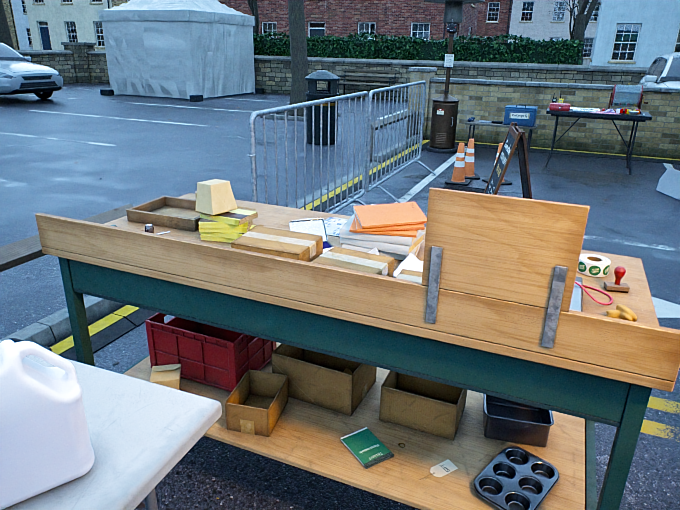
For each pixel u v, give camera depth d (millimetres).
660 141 7736
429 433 1785
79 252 1669
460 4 7346
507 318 1183
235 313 1542
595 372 1145
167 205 2165
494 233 1132
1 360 833
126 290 1692
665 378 1091
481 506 1508
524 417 1876
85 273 1743
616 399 1182
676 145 7675
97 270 1715
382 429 1804
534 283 1134
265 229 1625
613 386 1175
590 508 1533
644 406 1157
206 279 1497
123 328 2885
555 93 8069
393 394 1790
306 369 1879
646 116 6495
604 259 1609
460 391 1912
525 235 1108
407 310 1276
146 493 955
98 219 3137
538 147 8411
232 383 1949
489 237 1140
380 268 1408
